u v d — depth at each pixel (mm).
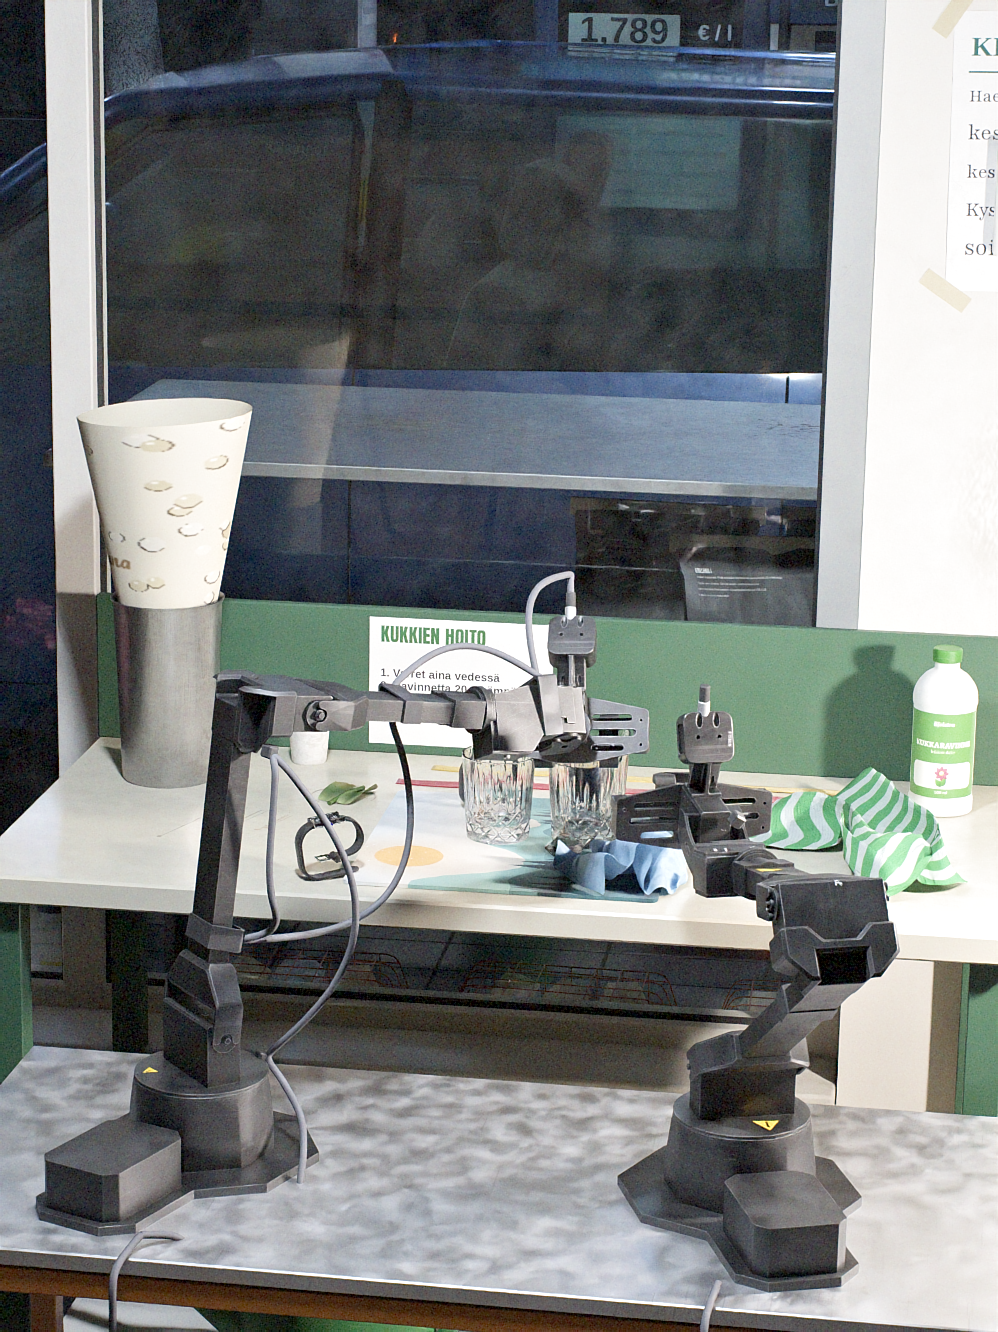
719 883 2753
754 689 3547
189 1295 2699
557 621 3138
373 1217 2788
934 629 3522
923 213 3413
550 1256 2716
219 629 3472
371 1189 2847
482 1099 3059
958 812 3416
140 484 3360
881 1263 2714
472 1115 3019
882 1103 3666
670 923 3080
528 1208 2812
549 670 3575
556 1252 2724
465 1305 2662
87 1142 2803
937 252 3421
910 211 3415
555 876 3181
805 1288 2661
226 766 2829
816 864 3248
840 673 3529
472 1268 2690
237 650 3623
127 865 3207
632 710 3135
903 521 3498
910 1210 2822
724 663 3545
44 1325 3223
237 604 3609
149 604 3419
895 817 3333
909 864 3146
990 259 3414
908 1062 3649
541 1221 2786
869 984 3633
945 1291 2662
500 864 3216
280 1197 2827
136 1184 2763
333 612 3595
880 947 2533
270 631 3612
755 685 3546
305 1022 2912
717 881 2753
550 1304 2647
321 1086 3084
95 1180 2739
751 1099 2809
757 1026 2700
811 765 3559
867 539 3508
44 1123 2983
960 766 3404
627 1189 2834
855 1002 3641
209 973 2848
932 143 3394
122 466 3358
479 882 3158
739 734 3562
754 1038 2710
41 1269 2716
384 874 3178
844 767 3554
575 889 3142
